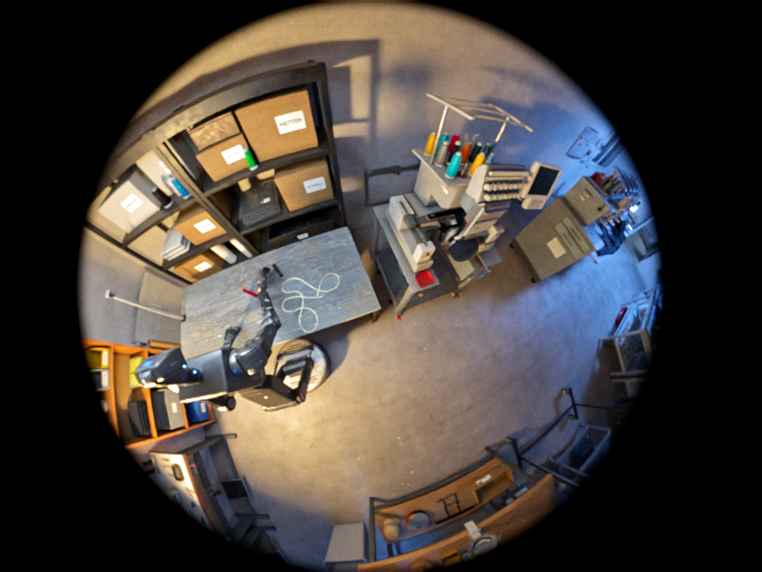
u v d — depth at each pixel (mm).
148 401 756
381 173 1617
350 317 1150
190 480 600
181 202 753
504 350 1727
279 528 926
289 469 1258
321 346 1651
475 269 1185
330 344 1766
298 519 1009
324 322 1135
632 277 2175
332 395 1577
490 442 1349
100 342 517
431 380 1634
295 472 1249
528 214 2580
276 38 424
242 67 500
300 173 982
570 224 1298
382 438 1422
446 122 1240
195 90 474
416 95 976
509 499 957
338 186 1133
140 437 606
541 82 769
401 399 1568
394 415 1509
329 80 762
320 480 1231
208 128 561
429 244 918
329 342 1773
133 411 628
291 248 1351
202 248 1113
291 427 1437
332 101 903
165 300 1408
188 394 433
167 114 485
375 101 976
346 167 1467
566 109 998
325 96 592
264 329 726
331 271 1275
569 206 1287
